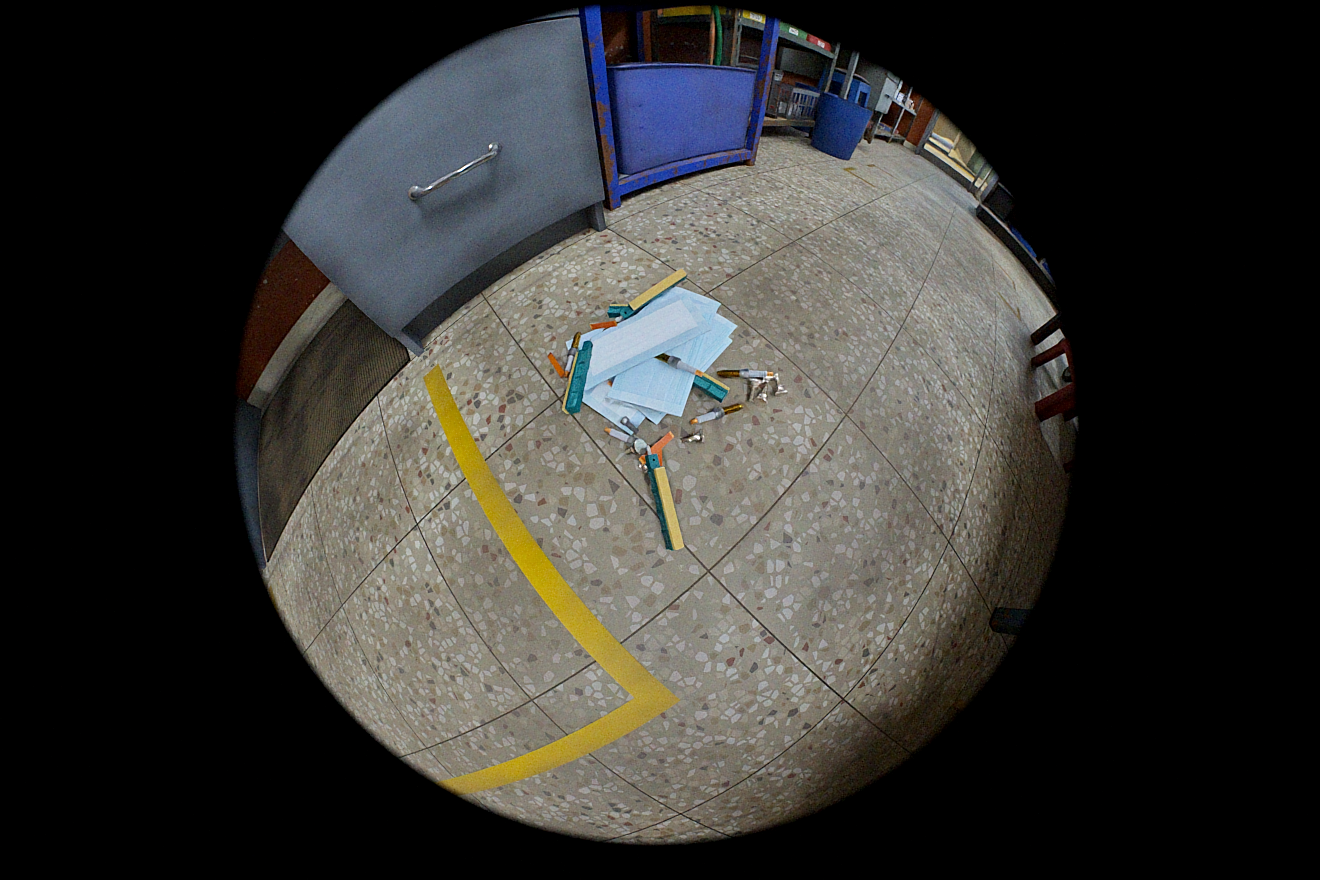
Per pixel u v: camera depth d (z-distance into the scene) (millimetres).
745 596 291
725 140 564
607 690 250
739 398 380
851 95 696
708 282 459
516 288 470
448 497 336
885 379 390
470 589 292
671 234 513
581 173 368
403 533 314
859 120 596
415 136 157
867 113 552
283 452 354
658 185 606
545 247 502
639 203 567
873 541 303
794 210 570
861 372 394
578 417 374
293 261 322
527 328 432
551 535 321
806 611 279
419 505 330
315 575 266
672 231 518
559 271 480
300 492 320
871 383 387
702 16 297
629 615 287
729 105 456
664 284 377
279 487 319
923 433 354
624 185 517
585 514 330
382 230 219
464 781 157
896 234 574
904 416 366
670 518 303
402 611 270
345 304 523
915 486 325
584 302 447
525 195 340
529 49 140
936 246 583
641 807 167
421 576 293
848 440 355
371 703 189
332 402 396
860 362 401
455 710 219
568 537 320
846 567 295
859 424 363
